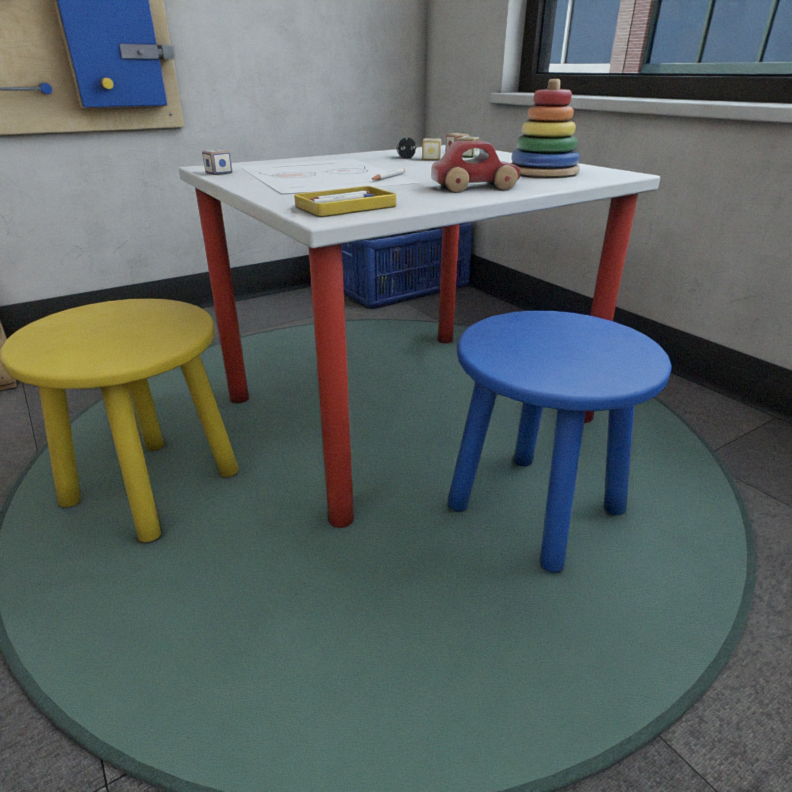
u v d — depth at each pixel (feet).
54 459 2.921
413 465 3.386
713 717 2.113
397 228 2.304
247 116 5.169
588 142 4.550
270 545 2.825
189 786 1.894
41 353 2.551
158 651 2.322
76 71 4.225
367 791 1.879
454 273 4.581
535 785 1.894
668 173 4.083
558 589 2.590
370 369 4.452
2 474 3.351
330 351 2.445
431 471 3.336
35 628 2.421
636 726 2.063
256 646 2.339
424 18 5.688
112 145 4.707
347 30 5.337
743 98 3.753
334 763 1.952
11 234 4.588
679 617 2.464
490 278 5.905
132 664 2.273
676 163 4.018
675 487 3.213
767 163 3.558
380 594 2.565
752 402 4.002
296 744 2.006
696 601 2.537
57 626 2.428
